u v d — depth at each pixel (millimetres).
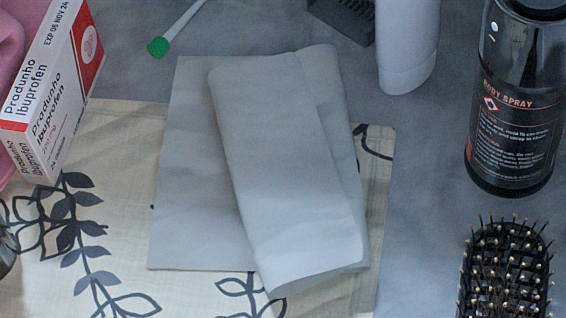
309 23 614
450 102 573
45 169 546
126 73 605
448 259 518
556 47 426
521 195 532
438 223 531
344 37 606
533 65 436
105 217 549
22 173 556
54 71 538
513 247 506
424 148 557
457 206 535
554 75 442
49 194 560
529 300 492
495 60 448
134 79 602
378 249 524
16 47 559
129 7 635
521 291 473
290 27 614
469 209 534
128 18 630
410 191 543
